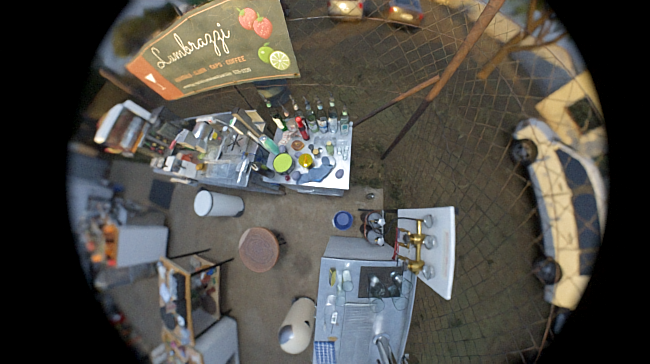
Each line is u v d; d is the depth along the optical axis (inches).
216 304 40.66
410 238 20.51
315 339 22.58
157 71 16.97
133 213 37.88
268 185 62.74
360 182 68.55
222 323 39.95
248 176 37.19
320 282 27.55
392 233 62.32
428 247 17.89
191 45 14.98
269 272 57.14
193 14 9.82
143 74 15.66
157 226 52.34
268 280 55.82
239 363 36.32
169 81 21.27
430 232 19.41
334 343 21.96
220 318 39.26
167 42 12.04
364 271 28.17
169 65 17.27
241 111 27.93
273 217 65.63
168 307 19.50
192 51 16.22
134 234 34.46
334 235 63.07
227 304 49.77
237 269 56.73
